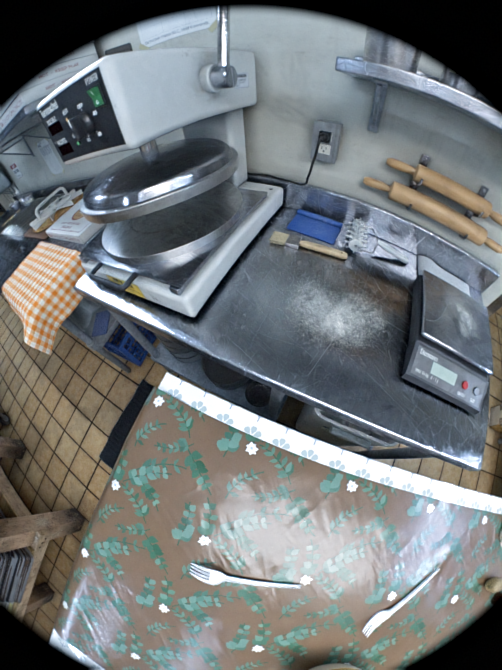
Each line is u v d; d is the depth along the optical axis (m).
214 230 0.440
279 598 0.284
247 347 0.469
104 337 1.020
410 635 0.188
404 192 0.407
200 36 0.221
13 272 0.686
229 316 0.502
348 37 0.157
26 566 0.493
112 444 1.204
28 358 1.518
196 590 0.297
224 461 0.412
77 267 0.656
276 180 0.596
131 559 0.323
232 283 0.540
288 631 0.244
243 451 0.418
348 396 0.415
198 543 0.344
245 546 0.339
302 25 0.161
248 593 0.293
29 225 0.852
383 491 0.360
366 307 0.494
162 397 0.462
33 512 0.981
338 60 0.144
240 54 0.220
